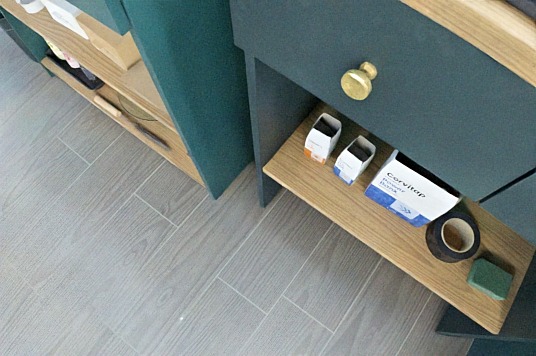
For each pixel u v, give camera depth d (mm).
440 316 1045
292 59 368
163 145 1005
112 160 1104
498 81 238
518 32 194
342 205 789
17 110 1130
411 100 310
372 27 270
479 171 329
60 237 1008
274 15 327
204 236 1055
